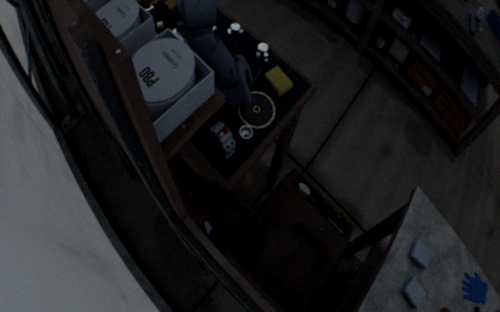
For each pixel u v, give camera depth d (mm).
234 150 835
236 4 2440
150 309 1203
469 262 739
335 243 1038
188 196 783
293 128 1171
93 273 821
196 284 1479
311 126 1961
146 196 1657
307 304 936
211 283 1491
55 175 1110
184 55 448
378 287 707
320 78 2151
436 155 1978
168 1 1070
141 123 301
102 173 1683
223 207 1496
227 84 736
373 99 2128
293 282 968
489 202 1841
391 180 1845
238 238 1020
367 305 685
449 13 1383
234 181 813
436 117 1999
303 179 1225
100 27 241
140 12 520
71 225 929
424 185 1852
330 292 1348
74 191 1346
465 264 736
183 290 1457
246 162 840
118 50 228
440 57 1801
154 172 457
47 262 516
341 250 1027
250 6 2443
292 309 913
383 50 2214
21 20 2193
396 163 1906
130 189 1663
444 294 693
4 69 914
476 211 1793
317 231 1053
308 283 969
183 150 838
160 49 451
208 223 1399
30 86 1274
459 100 1710
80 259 786
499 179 1964
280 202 1090
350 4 2216
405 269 731
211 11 529
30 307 319
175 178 800
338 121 2012
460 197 1836
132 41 488
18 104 978
